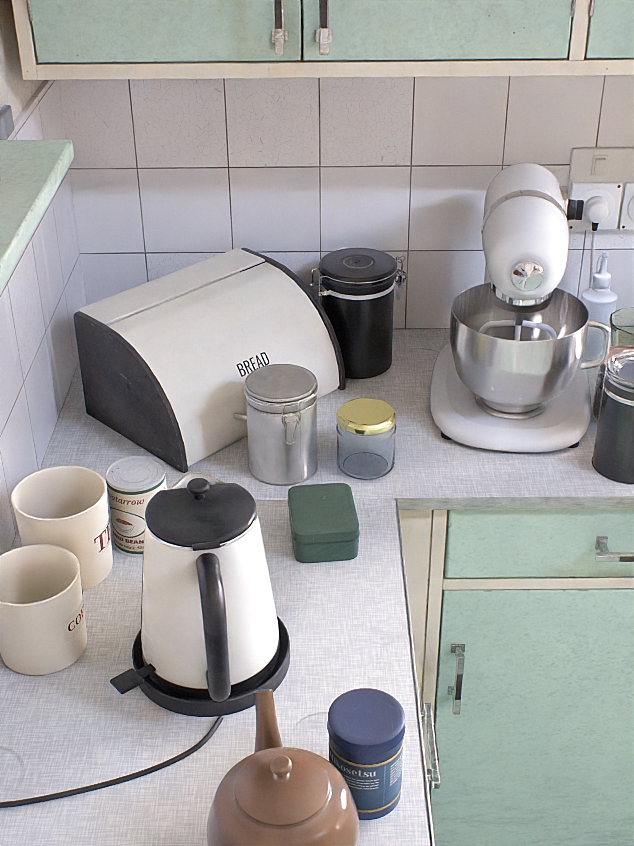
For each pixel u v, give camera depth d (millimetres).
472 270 1967
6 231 942
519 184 1657
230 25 1478
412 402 1811
